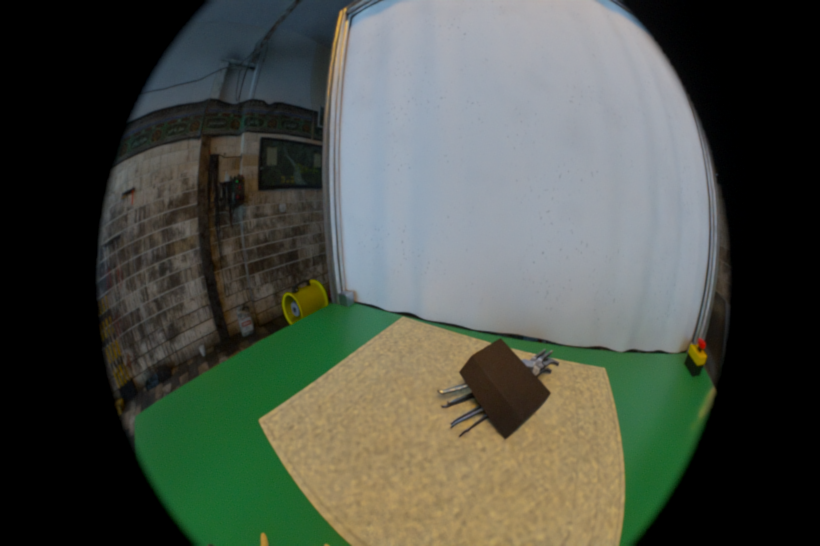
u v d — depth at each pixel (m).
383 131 0.473
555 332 0.391
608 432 0.146
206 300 1.359
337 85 0.475
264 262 1.992
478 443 0.210
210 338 1.391
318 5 0.984
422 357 0.391
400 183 0.499
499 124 0.346
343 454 0.196
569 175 0.308
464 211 0.441
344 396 0.291
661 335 0.214
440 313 0.527
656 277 0.218
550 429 0.200
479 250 0.439
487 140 0.370
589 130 0.247
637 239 0.238
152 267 0.649
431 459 0.196
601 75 0.169
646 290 0.241
